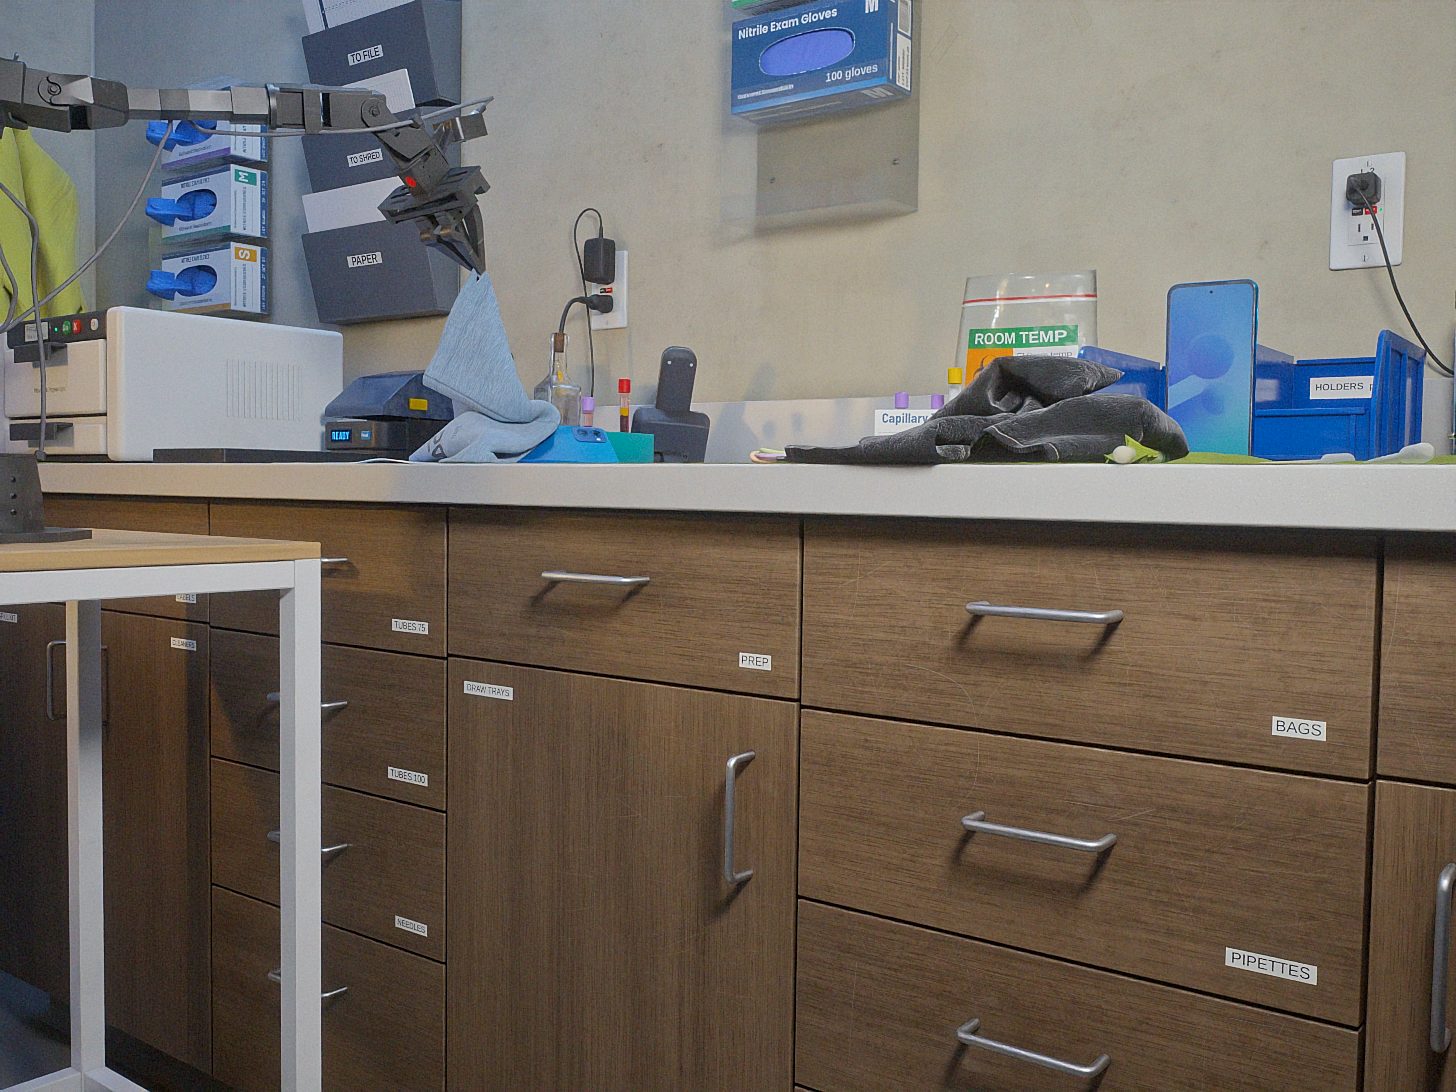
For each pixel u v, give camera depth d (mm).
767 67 1737
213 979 1629
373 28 2202
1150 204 1505
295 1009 1296
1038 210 1587
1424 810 809
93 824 1573
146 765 1709
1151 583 908
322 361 1975
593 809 1231
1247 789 873
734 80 1762
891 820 1038
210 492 1559
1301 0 1401
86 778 1564
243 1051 1593
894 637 1032
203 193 2529
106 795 1774
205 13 2642
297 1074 1298
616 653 1209
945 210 1662
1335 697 838
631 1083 1212
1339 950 841
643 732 1191
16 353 1835
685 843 1165
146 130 2786
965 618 994
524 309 2119
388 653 1406
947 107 1656
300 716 1285
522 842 1290
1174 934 905
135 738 1724
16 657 1919
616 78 1987
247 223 2483
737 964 1134
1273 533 859
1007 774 977
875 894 1049
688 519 1153
